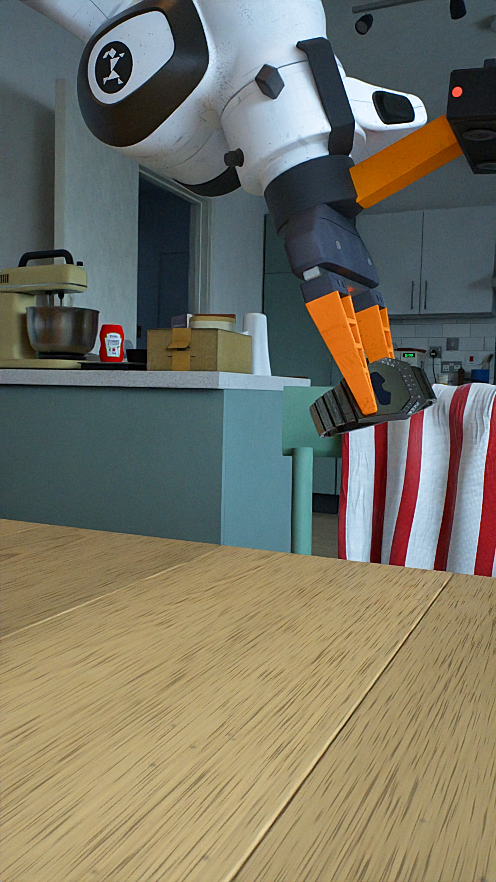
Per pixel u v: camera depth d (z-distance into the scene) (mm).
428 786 211
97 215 3211
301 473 825
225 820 192
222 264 4841
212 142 548
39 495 2010
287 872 171
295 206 471
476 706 267
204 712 256
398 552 776
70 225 2927
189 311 4730
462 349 5430
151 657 308
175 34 469
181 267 6369
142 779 211
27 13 3072
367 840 185
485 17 3351
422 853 180
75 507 1962
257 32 461
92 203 3149
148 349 1833
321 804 200
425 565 780
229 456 1808
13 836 183
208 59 474
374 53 3729
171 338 1808
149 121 497
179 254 6370
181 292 6383
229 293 4959
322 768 220
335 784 211
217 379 1733
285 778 213
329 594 412
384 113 483
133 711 255
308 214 451
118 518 1907
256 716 254
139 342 6585
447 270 5133
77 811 194
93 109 507
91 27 626
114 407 1893
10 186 3035
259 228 5355
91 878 168
